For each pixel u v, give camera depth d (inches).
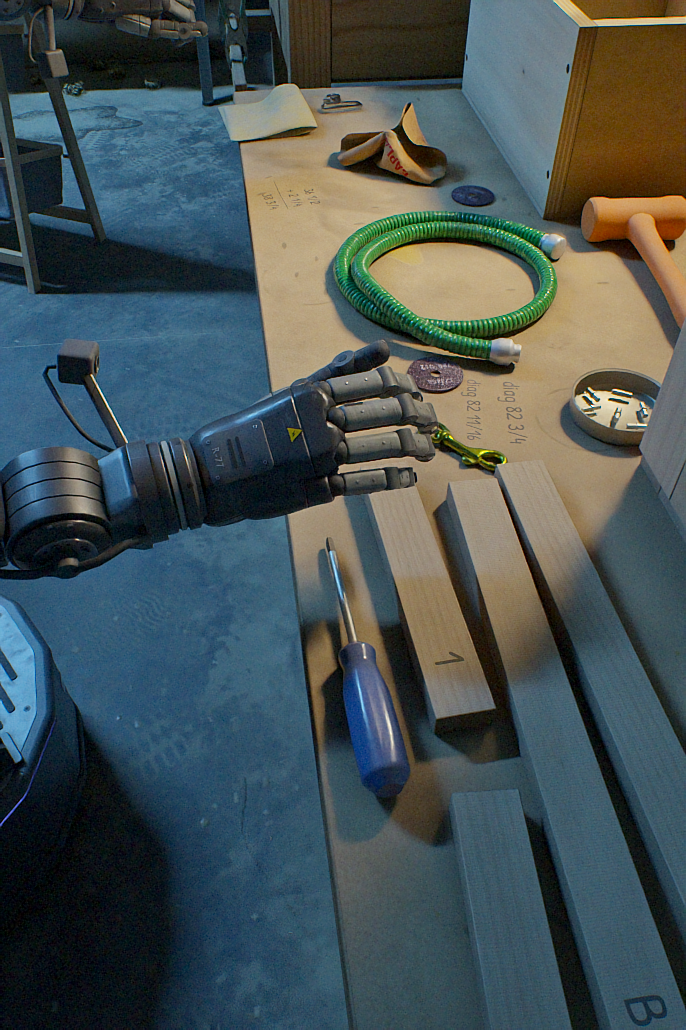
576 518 24.85
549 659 20.50
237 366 76.73
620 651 20.69
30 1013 40.53
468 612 22.39
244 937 43.03
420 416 21.24
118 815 47.39
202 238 92.96
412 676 20.98
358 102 46.25
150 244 91.89
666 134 35.66
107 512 19.68
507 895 16.62
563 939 16.77
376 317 31.40
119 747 50.29
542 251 35.08
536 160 37.77
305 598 22.64
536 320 32.09
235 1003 40.95
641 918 16.36
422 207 38.36
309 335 31.19
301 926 43.43
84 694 52.77
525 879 16.84
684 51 33.25
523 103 38.70
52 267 88.28
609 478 26.06
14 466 19.58
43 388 74.11
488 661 21.32
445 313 32.34
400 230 35.36
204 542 61.76
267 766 49.57
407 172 39.68
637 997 15.39
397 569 22.42
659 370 29.98
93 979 41.59
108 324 81.12
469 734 19.89
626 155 36.09
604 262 35.17
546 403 28.59
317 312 32.27
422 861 17.81
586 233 36.07
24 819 39.36
